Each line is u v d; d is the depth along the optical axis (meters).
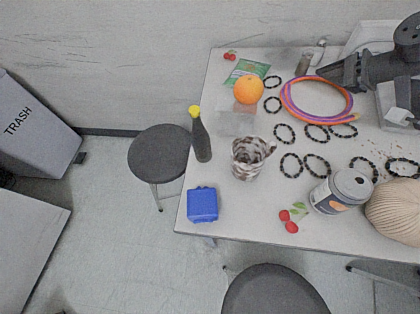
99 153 1.470
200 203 0.399
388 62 0.392
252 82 0.410
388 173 0.449
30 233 0.967
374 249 0.375
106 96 1.149
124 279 1.023
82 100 1.210
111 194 1.284
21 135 1.083
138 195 1.264
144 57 0.885
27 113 1.105
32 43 0.903
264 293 0.575
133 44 0.837
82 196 1.296
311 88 0.613
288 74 0.657
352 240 0.386
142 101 1.146
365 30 0.547
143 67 0.934
